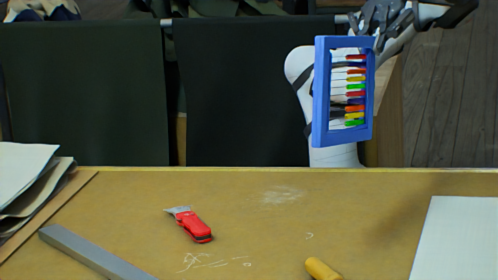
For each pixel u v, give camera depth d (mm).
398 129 3769
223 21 3116
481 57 6299
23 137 3361
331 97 2667
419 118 5421
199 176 2569
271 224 2291
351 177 2495
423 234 2191
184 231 2291
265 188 2473
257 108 3184
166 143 3252
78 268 2166
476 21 7040
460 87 5822
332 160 2741
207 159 3261
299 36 3084
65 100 3291
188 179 2557
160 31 3160
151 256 2192
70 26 3211
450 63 6236
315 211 2336
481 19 7076
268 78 3143
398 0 2216
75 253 2199
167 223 2335
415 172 2494
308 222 2287
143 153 3308
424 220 2254
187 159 3244
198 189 2496
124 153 3312
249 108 3188
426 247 2136
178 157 3353
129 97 3245
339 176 2506
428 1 2368
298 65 2737
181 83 3359
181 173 2595
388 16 2201
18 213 2401
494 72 6020
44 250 2255
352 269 2076
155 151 3290
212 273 2103
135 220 2362
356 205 2349
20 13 3484
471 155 4917
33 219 2391
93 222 2369
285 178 2519
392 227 2234
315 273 2020
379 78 3523
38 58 3258
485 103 5555
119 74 3222
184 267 2136
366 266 2083
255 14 3410
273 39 3102
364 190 2421
